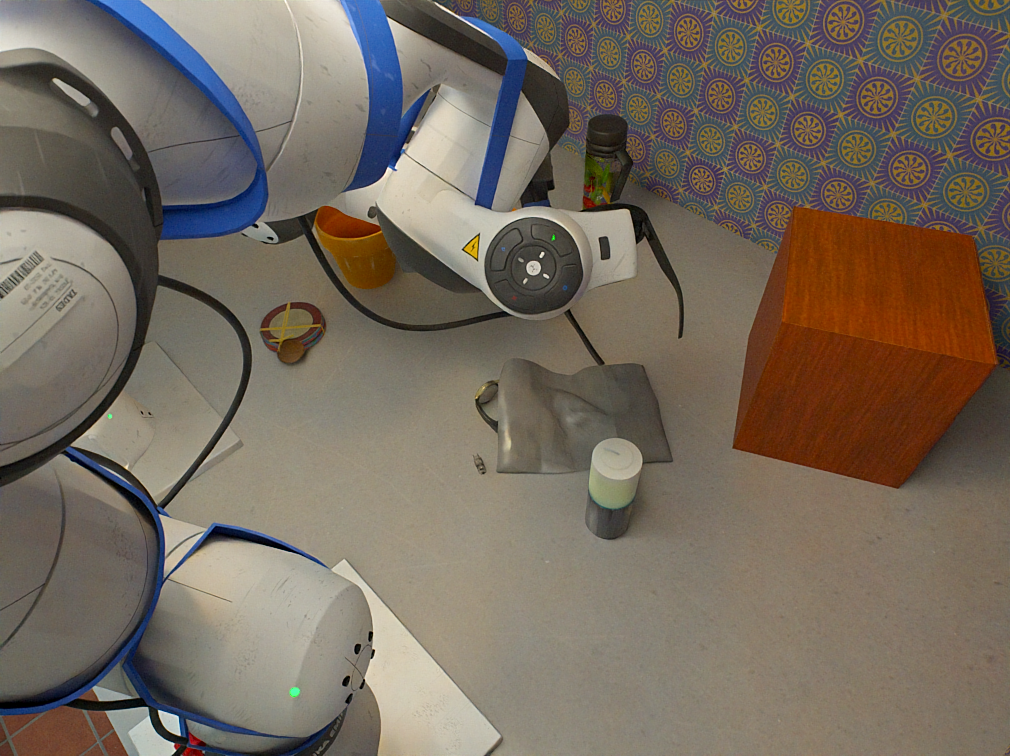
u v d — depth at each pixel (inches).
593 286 23.96
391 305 45.11
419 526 34.23
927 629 30.17
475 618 31.05
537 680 29.19
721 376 40.31
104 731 61.31
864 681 28.80
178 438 37.41
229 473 36.61
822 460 35.21
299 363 41.84
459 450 37.25
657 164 51.03
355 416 38.99
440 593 31.88
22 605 9.88
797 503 34.56
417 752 26.84
